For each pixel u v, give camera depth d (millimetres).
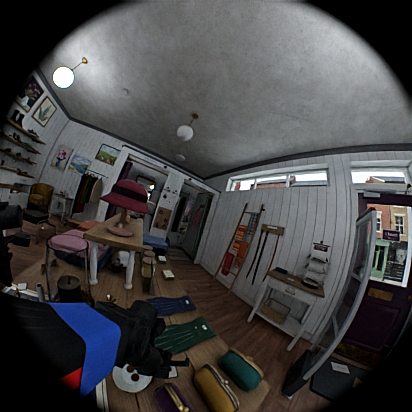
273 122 1109
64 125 954
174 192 2214
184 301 407
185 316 330
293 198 1434
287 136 1226
